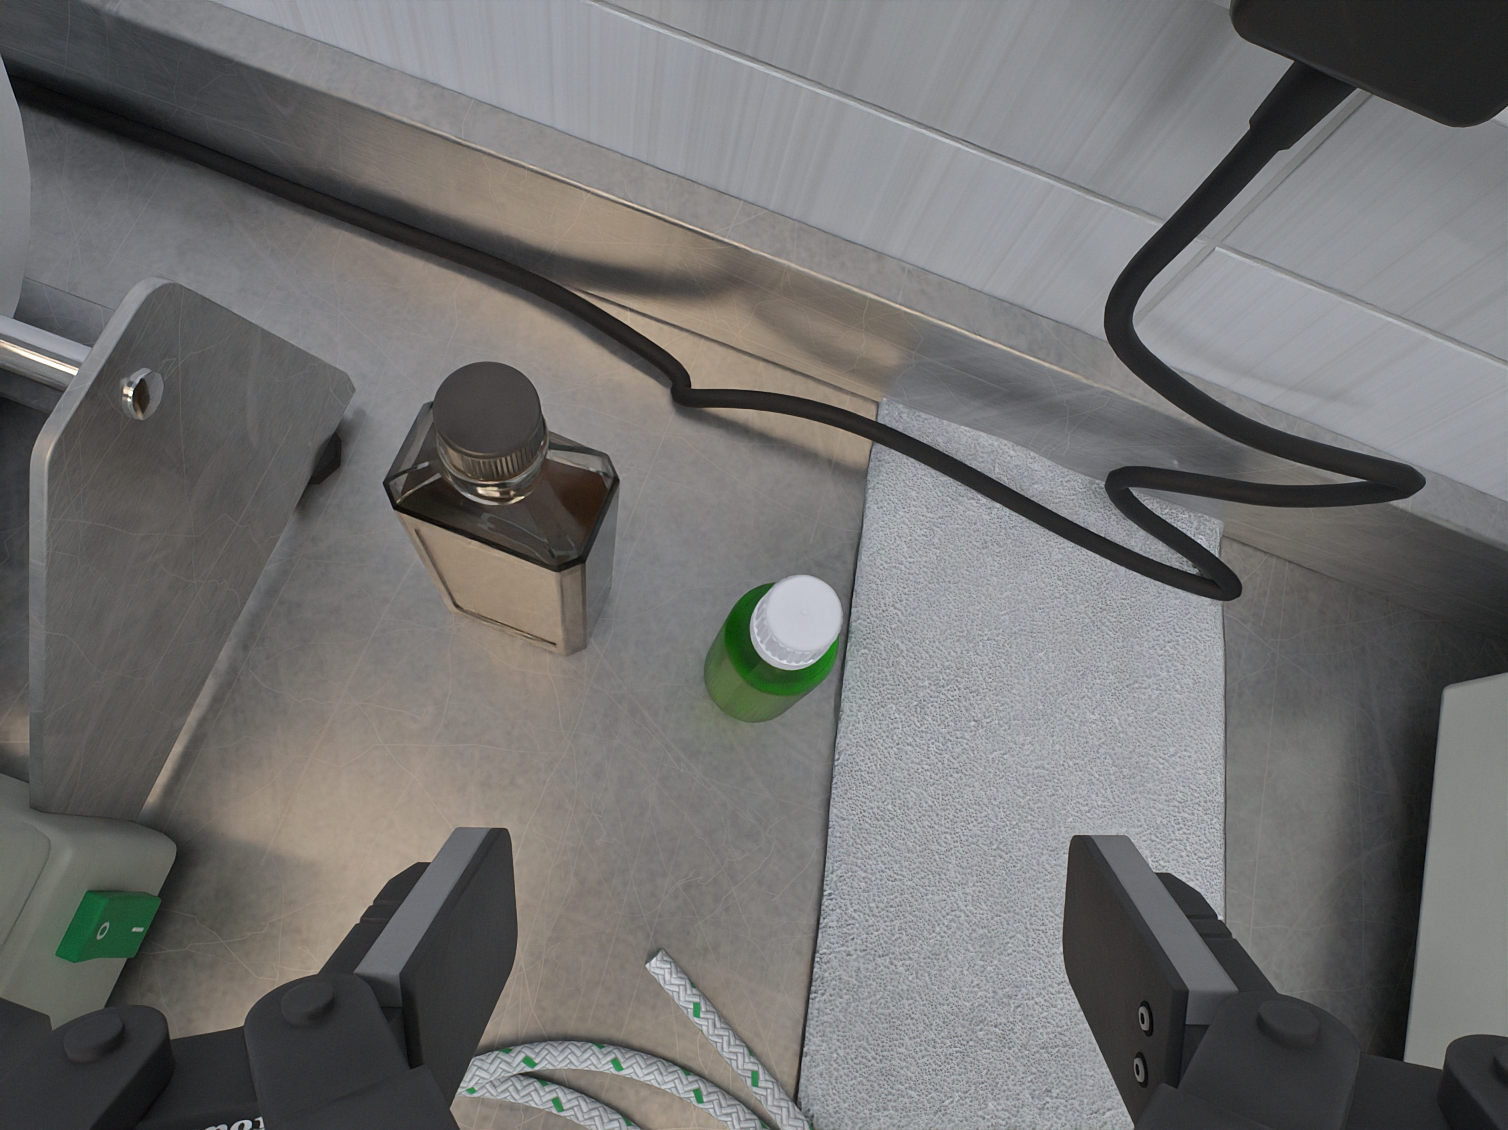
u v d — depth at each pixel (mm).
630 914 302
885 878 311
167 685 272
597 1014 293
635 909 303
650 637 328
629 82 281
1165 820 332
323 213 351
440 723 310
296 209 353
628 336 348
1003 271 304
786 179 298
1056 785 330
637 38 265
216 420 248
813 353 348
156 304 207
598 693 320
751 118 279
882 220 300
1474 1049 87
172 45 302
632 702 321
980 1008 306
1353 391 300
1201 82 222
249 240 347
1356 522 332
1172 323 300
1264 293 276
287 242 349
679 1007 297
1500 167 216
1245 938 328
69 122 350
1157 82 226
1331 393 304
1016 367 316
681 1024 296
